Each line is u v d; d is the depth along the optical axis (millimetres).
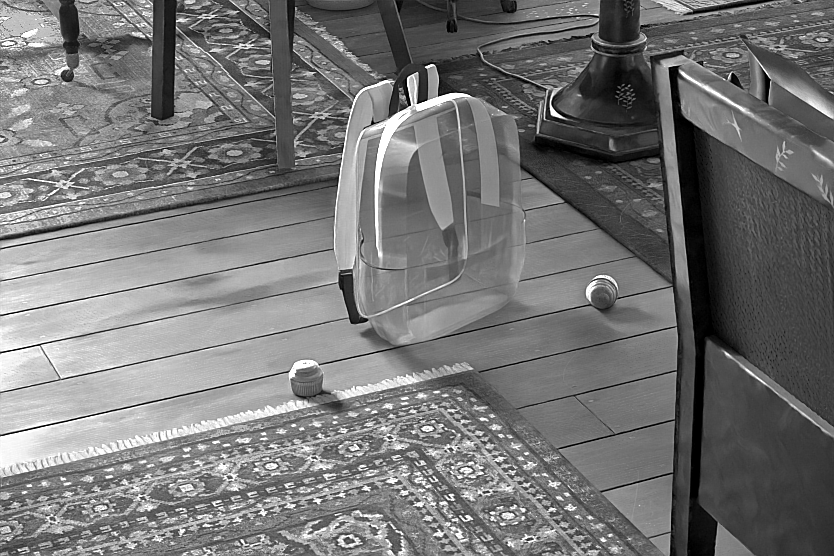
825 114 2562
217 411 3518
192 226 4225
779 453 2736
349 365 3664
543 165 4473
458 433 3421
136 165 4507
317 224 4225
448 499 3233
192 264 4057
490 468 3317
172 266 4050
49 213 4277
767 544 2817
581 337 3750
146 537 3146
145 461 3353
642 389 3568
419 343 3737
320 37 5273
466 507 3211
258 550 3109
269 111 4794
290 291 3941
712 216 2746
